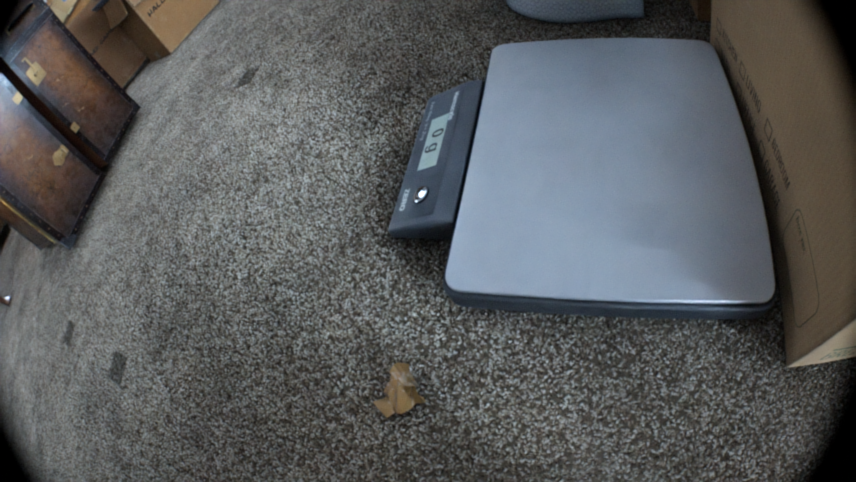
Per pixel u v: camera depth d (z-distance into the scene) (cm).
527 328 40.2
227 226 66.7
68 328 79.4
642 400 32.2
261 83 89.6
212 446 46.2
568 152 42.5
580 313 36.3
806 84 20.6
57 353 76.6
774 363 27.6
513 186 43.0
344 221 56.5
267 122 78.3
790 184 26.9
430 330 44.0
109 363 63.5
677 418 29.8
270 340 51.2
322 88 76.9
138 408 55.0
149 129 112.7
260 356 50.5
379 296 48.6
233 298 57.5
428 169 50.2
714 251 31.1
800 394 24.5
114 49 156.8
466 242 41.8
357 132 65.3
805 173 23.5
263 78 90.9
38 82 80.4
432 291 46.4
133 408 55.2
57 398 67.8
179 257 68.6
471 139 49.1
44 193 85.1
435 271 47.5
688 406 30.0
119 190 99.9
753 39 29.7
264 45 102.9
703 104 38.5
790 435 22.9
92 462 52.8
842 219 17.6
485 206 43.1
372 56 76.1
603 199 38.3
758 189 31.4
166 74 138.4
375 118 65.8
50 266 106.3
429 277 47.3
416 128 60.3
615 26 57.0
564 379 36.1
